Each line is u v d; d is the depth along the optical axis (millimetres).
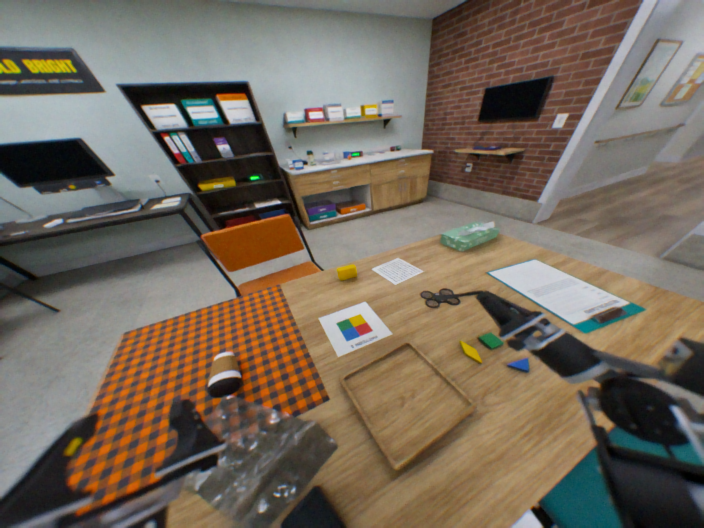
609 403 230
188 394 509
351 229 2742
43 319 1733
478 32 2139
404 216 2970
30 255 2207
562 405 433
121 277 2189
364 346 582
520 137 2235
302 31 2058
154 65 1812
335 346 588
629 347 522
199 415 270
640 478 193
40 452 966
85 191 2094
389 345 579
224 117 2188
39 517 142
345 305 720
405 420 426
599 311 615
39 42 1537
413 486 354
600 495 483
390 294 748
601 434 227
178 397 505
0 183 1846
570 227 2337
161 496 195
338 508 340
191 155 2088
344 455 394
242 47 1959
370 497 347
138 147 2065
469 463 372
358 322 652
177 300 1804
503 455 377
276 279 1282
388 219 2925
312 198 3118
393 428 417
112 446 433
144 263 2405
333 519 317
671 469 194
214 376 488
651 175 3648
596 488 492
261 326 670
